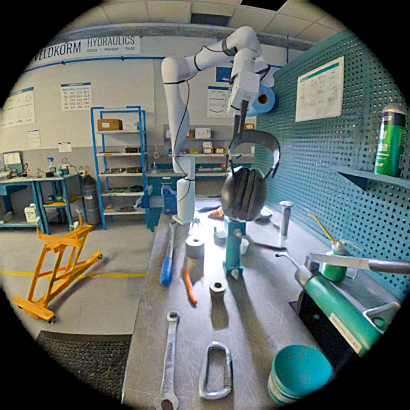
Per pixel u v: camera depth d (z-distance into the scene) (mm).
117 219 3376
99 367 1007
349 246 681
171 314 452
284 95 1091
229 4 2198
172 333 396
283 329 408
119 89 2829
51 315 1246
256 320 436
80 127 2891
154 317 442
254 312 460
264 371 318
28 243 2425
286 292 525
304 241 816
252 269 632
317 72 762
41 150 2883
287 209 837
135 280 1864
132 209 3044
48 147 2890
